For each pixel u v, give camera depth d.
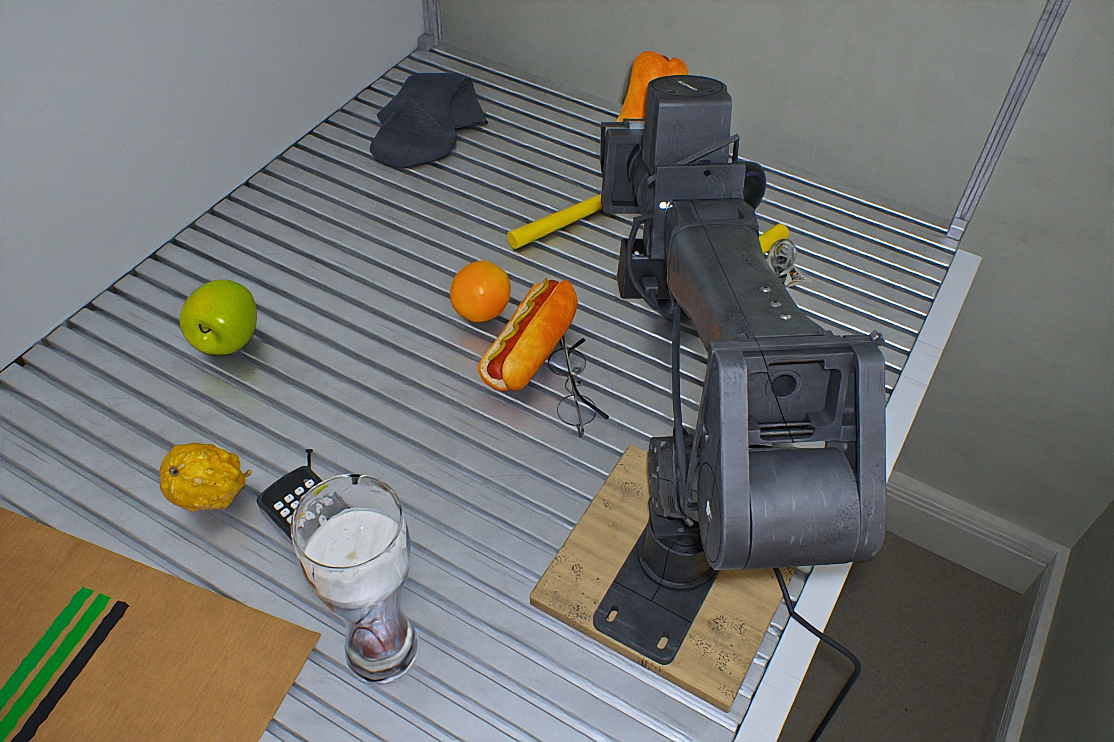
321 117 1.299
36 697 0.778
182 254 1.126
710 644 0.805
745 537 0.486
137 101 1.018
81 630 0.817
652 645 0.792
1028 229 1.261
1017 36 1.109
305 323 1.059
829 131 1.319
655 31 1.359
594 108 1.349
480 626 0.842
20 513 0.905
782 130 1.357
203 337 0.993
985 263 1.328
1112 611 1.242
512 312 1.078
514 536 0.889
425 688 0.792
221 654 0.806
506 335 0.992
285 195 1.201
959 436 1.564
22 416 0.965
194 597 0.839
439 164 1.253
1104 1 1.039
